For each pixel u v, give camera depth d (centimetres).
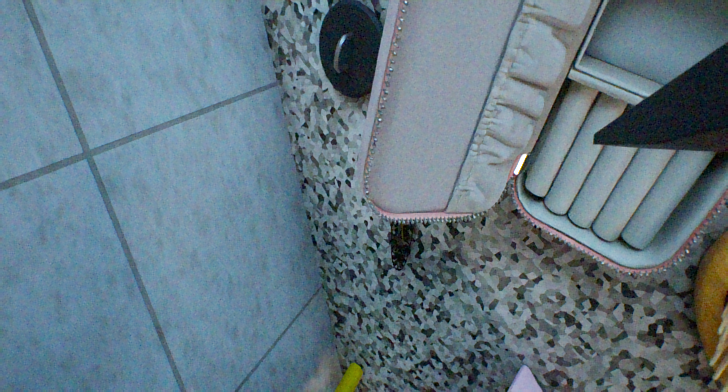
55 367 15.3
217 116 22.0
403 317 28.0
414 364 29.1
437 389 28.8
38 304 14.8
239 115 23.4
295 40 24.2
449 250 23.7
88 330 16.3
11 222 14.0
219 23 21.9
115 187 17.2
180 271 20.1
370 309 29.5
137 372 18.2
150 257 18.7
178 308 20.1
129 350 17.9
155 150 18.8
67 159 15.5
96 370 16.6
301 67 24.7
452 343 26.3
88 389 16.4
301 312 29.3
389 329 29.2
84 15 15.9
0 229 13.7
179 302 20.1
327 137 25.7
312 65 24.2
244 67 23.7
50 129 15.0
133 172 17.8
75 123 15.7
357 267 28.6
